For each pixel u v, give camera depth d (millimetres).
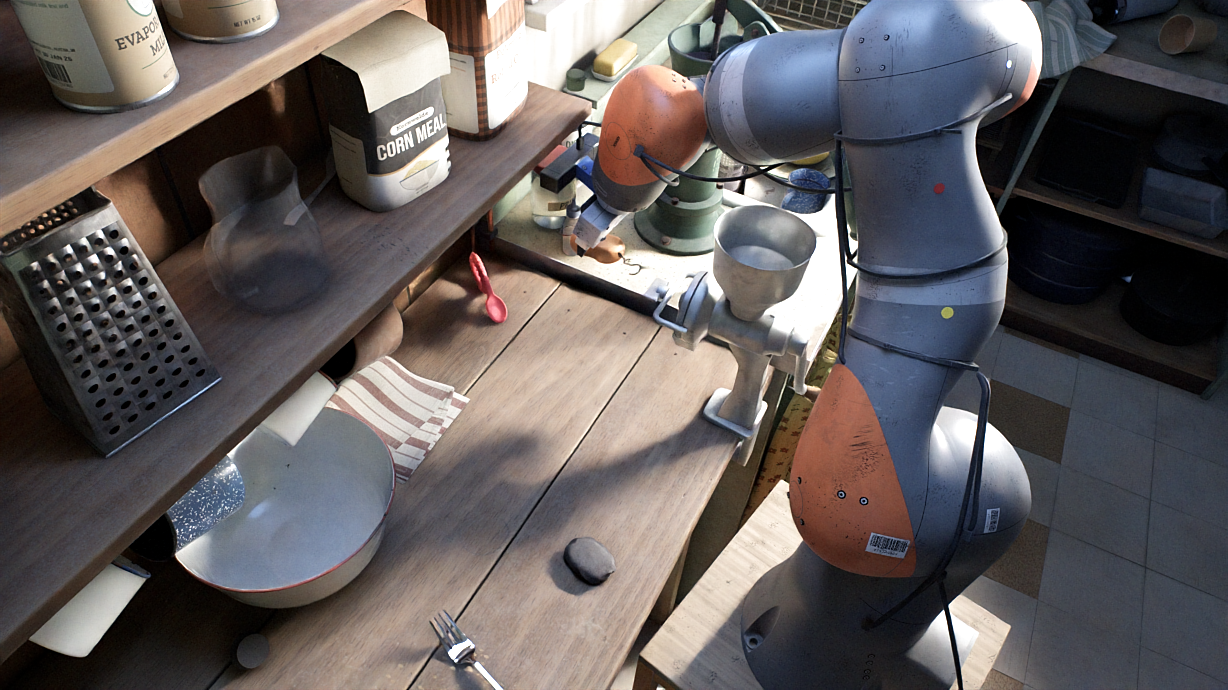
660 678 1092
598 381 1223
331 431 1019
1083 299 2606
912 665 957
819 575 962
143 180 798
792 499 847
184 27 588
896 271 762
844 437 789
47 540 628
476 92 977
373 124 842
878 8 702
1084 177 2394
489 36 941
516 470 1106
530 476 1101
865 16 710
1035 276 2597
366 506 1030
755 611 1095
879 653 951
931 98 684
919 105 686
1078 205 2320
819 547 823
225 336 780
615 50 1523
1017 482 801
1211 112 2527
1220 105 2505
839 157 772
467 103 988
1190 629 1980
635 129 1005
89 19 486
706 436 1165
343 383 1143
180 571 979
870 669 974
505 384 1208
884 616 883
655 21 1692
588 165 1174
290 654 921
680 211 1366
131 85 521
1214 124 2455
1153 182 2399
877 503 778
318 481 1050
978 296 750
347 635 939
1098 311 2612
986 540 793
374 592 976
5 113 518
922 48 673
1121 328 2564
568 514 1065
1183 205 2347
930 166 707
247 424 720
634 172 1057
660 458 1134
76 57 498
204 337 777
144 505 653
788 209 1723
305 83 939
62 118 519
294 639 932
